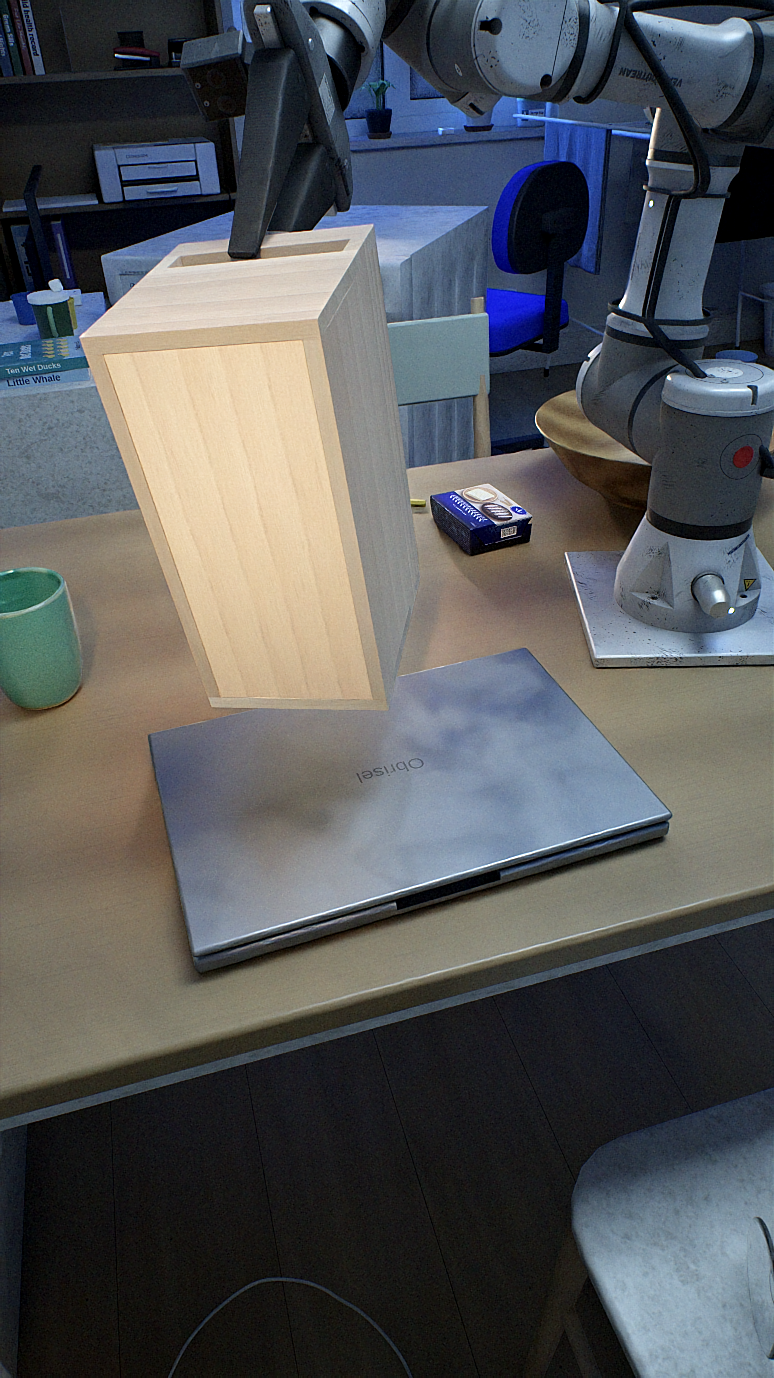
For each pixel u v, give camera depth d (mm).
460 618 847
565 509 1032
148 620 868
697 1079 1246
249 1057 584
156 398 467
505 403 3584
